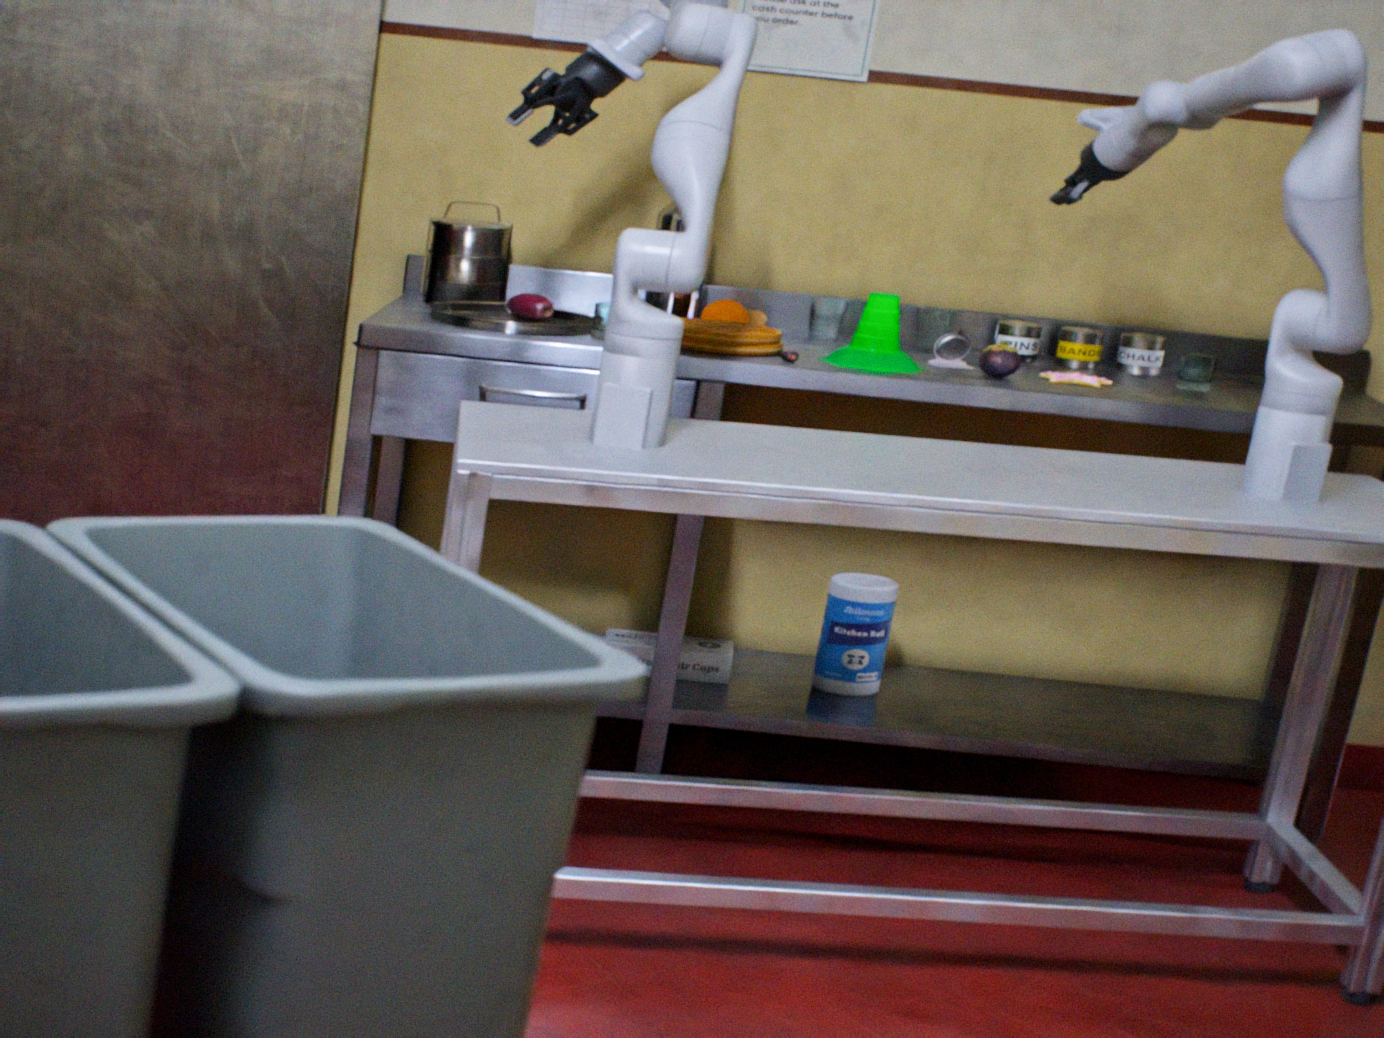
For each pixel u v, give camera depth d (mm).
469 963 1679
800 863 3460
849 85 3794
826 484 2880
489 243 3742
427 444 3983
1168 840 3737
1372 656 4053
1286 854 3403
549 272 3864
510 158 3840
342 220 3694
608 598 4055
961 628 4056
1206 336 3870
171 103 3621
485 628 1845
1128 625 4047
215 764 1640
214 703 1491
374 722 1571
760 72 3791
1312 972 3232
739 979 3008
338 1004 1642
